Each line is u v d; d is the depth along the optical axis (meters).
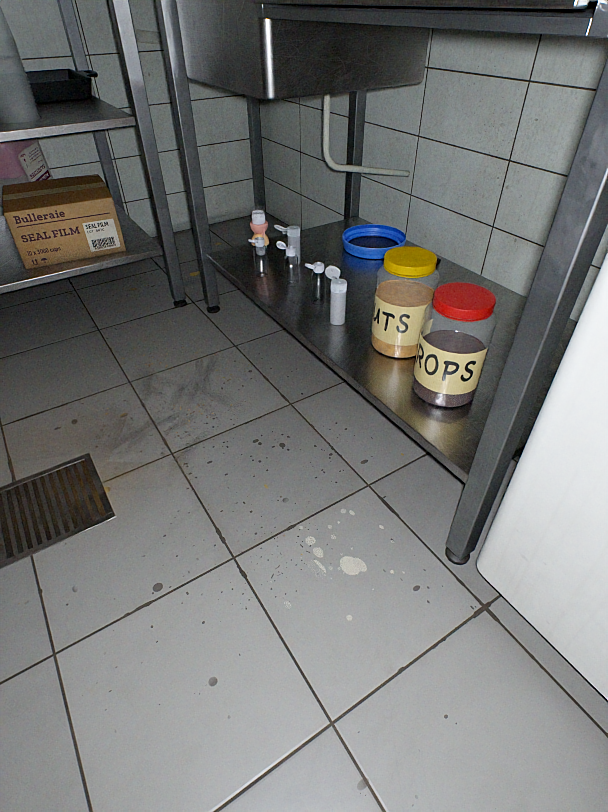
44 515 0.907
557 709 0.655
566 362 0.484
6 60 1.415
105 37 1.508
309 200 1.820
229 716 0.653
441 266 1.270
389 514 0.901
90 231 1.295
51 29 1.430
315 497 0.933
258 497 0.935
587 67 0.890
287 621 0.750
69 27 1.405
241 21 0.809
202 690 0.677
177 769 0.609
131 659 0.710
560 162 0.992
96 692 0.677
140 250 1.370
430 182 1.299
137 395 1.176
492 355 0.959
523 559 0.642
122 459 1.015
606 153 0.398
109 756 0.620
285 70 0.820
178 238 1.925
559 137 0.976
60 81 1.294
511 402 0.582
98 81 1.560
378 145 1.412
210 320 1.441
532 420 0.814
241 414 1.119
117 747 0.627
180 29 1.007
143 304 1.520
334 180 1.648
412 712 0.654
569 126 0.953
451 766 0.608
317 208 1.795
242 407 1.138
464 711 0.654
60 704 0.666
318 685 0.680
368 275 1.234
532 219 1.090
